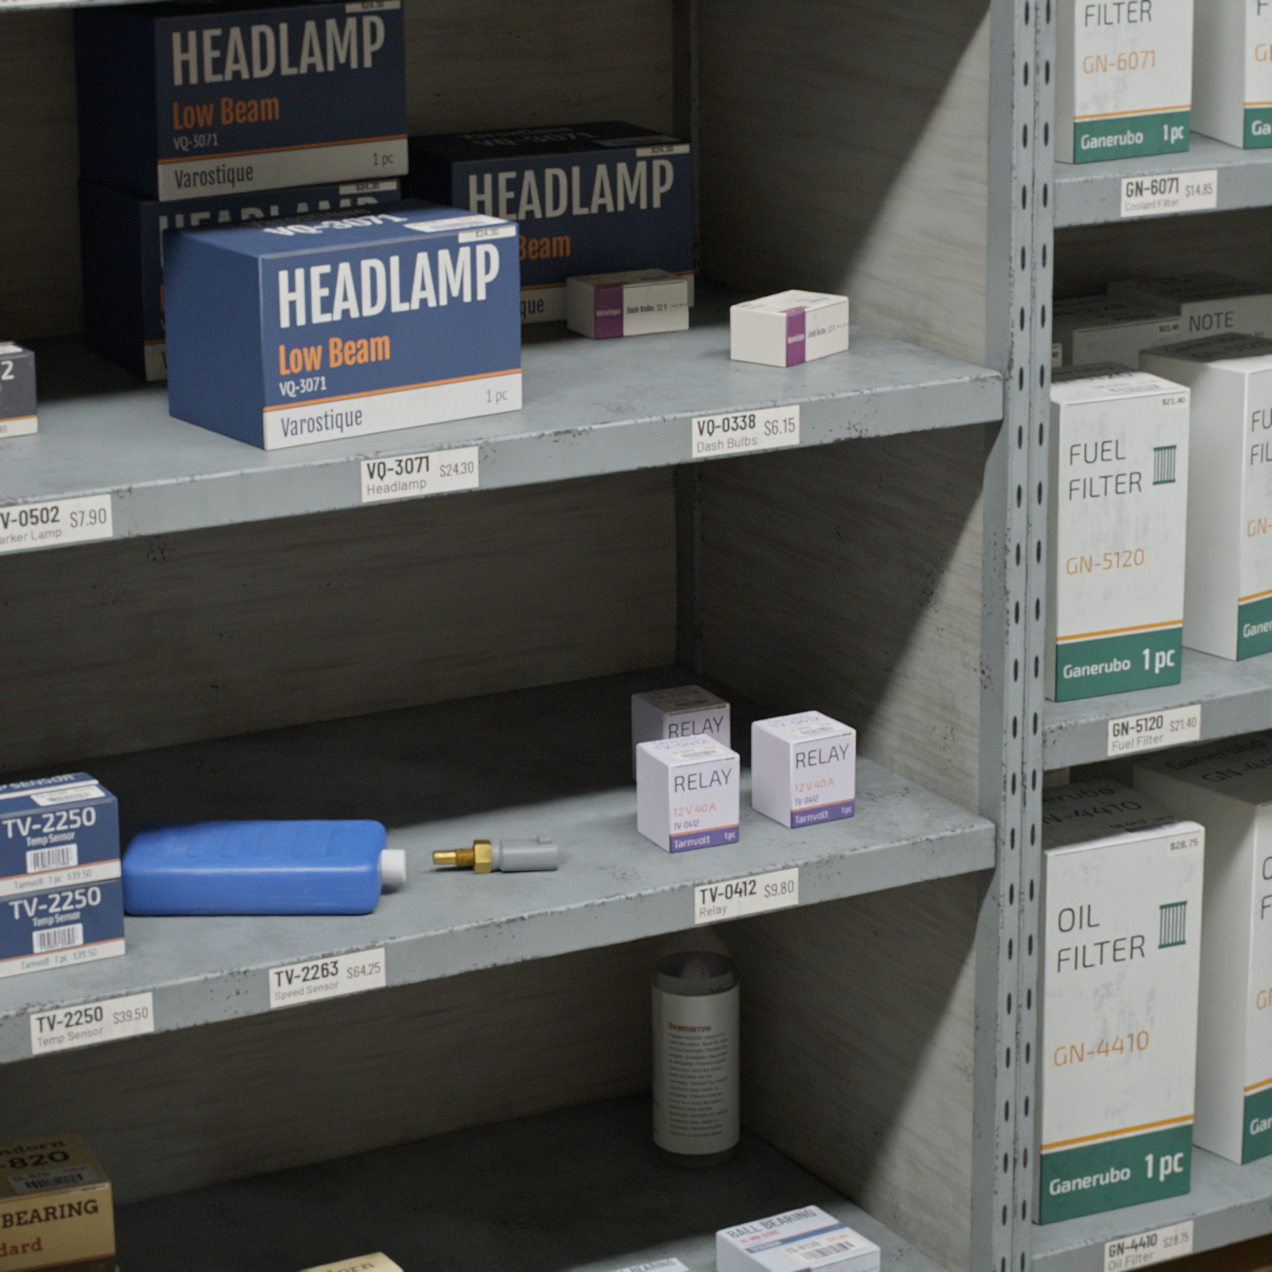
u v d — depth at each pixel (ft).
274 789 8.282
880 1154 8.709
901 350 7.968
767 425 7.493
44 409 7.500
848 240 8.273
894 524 8.266
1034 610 7.903
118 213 7.771
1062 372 8.289
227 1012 7.226
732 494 8.908
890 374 7.732
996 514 7.852
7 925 7.152
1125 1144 8.544
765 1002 9.112
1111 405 8.042
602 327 8.108
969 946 8.228
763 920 9.064
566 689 9.000
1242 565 8.405
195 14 7.593
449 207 7.521
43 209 8.180
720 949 9.285
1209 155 7.988
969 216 7.824
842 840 7.909
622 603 9.126
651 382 7.680
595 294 8.082
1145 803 8.584
